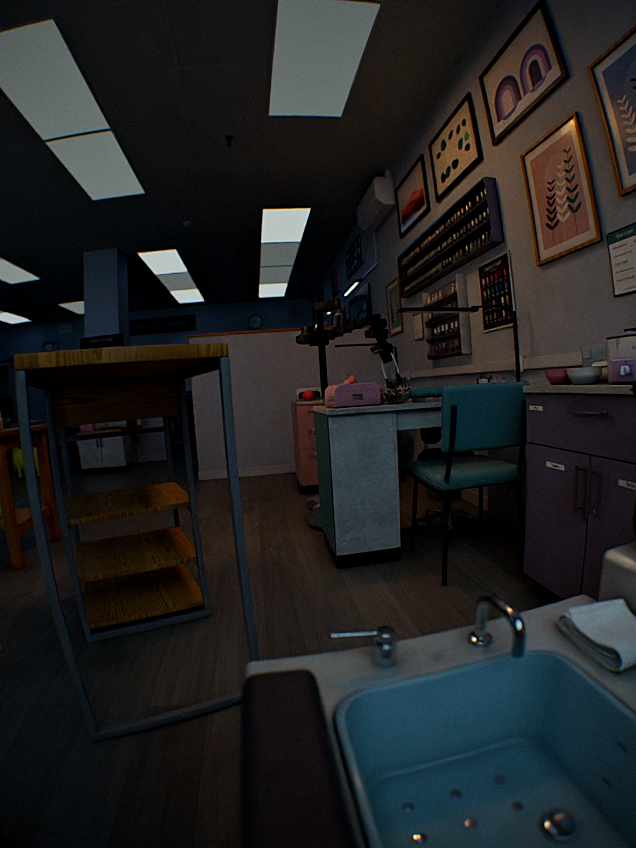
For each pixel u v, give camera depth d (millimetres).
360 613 1549
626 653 505
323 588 1788
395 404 1966
